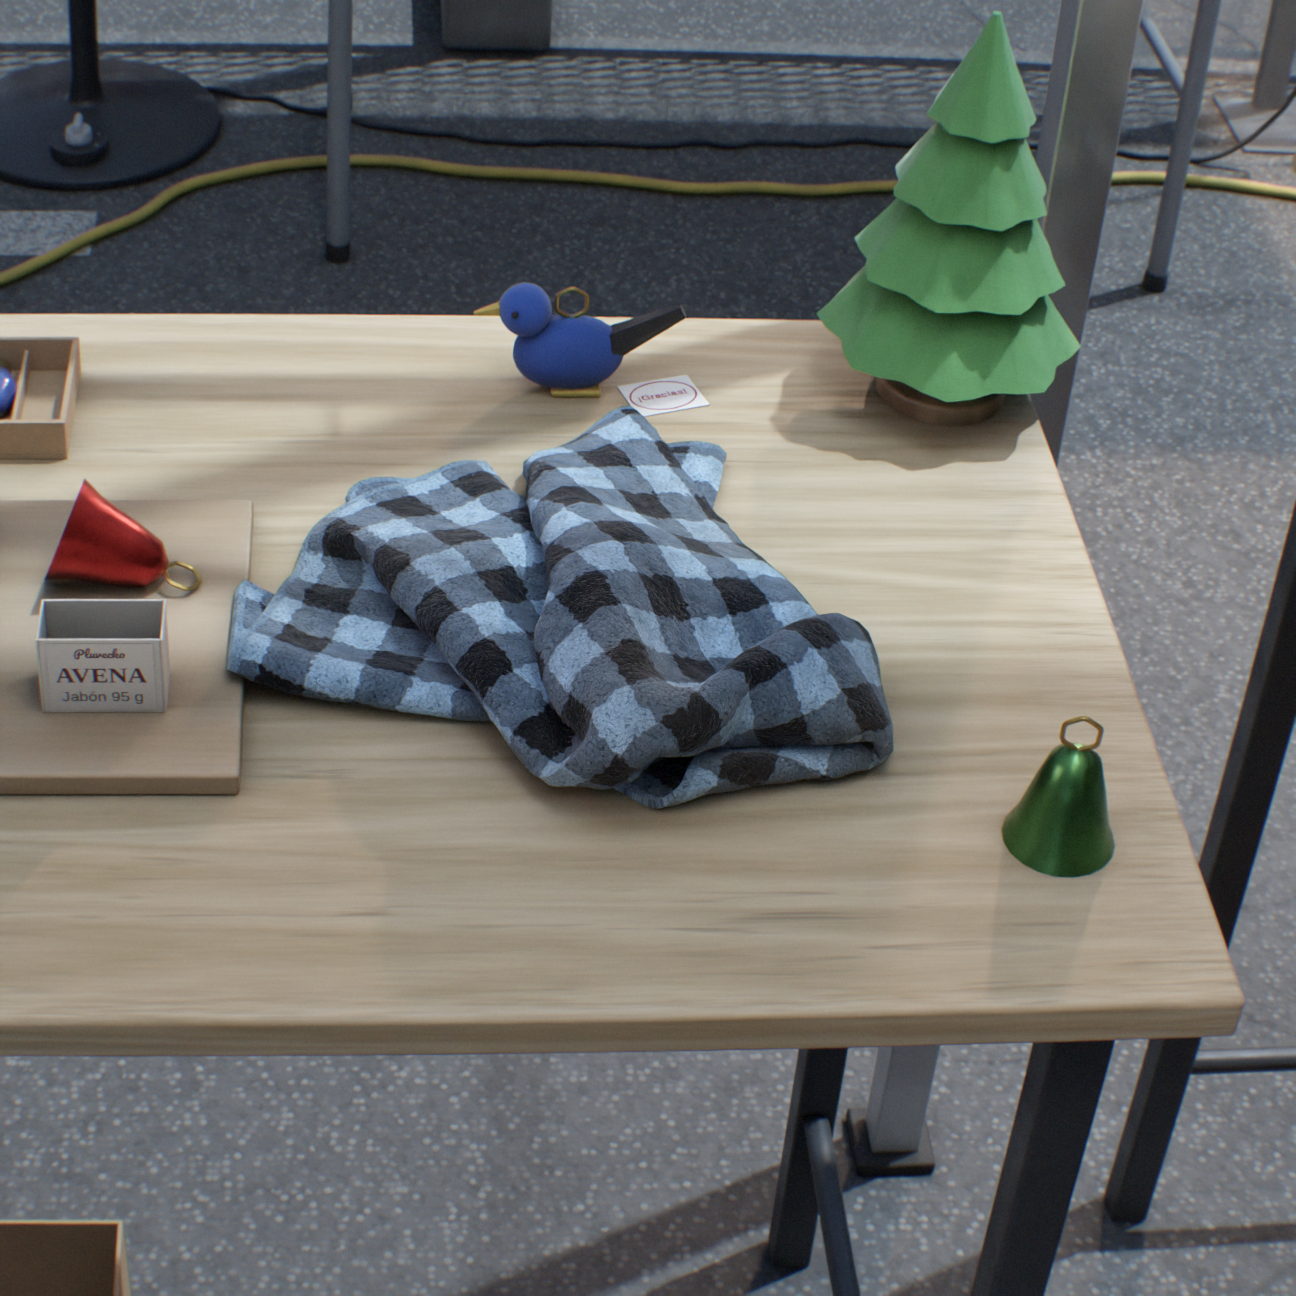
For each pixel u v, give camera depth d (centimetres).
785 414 136.9
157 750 111.0
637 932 106.2
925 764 115.7
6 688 113.5
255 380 136.0
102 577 118.0
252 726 114.5
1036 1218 118.5
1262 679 160.2
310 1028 101.4
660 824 111.4
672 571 117.4
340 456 131.1
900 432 136.3
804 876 109.5
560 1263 185.5
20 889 105.5
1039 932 107.8
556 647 112.3
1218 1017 105.7
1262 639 160.2
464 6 331.7
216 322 140.2
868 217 308.5
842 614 123.8
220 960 103.3
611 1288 184.1
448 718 115.9
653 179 309.2
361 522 123.1
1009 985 105.2
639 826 111.2
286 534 125.7
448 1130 194.6
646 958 105.1
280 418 133.4
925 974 105.4
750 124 325.3
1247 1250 190.2
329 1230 186.3
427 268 292.3
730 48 342.2
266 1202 187.9
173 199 301.1
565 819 111.3
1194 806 229.4
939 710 118.7
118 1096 194.7
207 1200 187.6
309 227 297.8
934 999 104.4
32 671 114.5
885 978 105.1
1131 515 263.9
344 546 122.6
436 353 139.2
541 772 111.4
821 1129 175.1
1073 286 148.5
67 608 112.4
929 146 130.1
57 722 112.0
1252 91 344.8
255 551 124.5
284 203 301.8
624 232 301.6
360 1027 101.6
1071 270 147.8
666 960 105.1
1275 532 263.5
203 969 102.8
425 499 126.2
